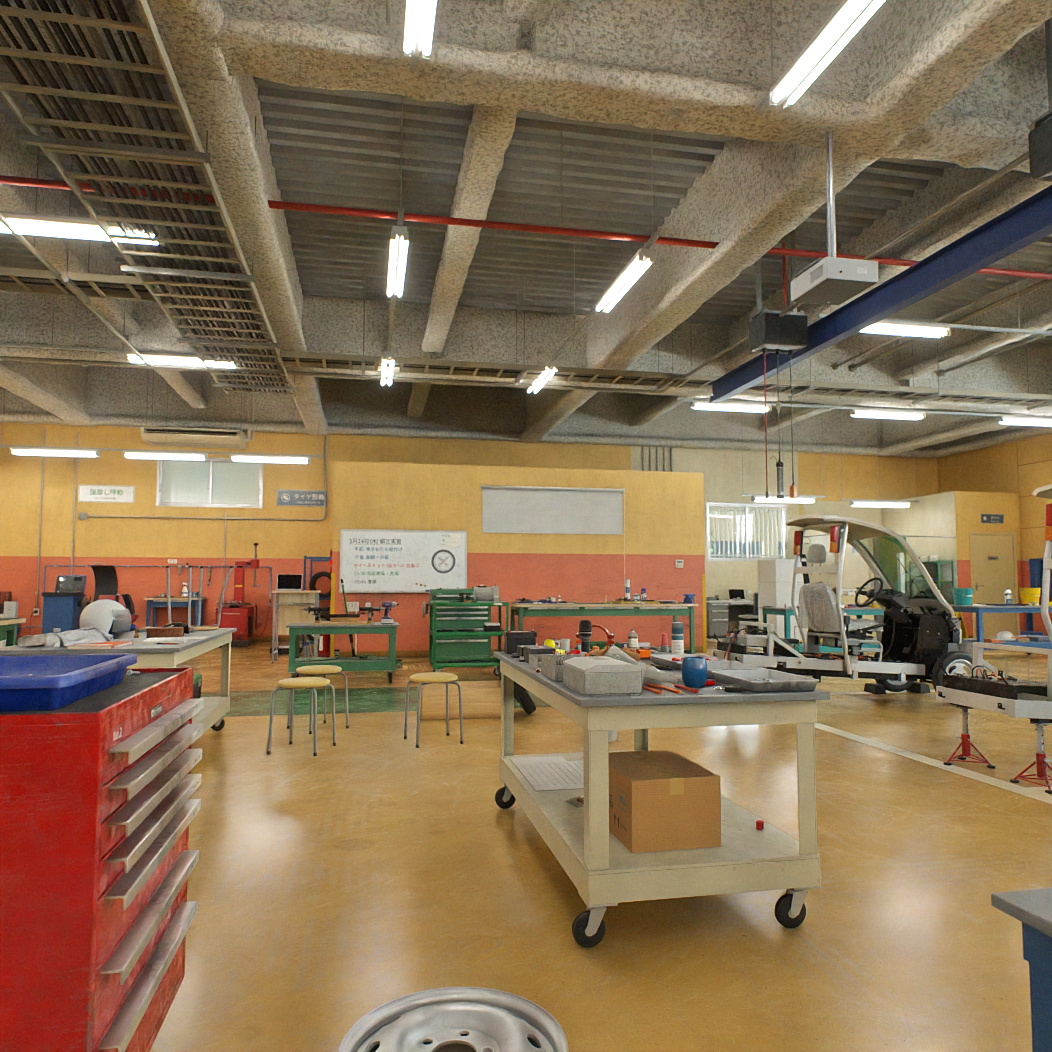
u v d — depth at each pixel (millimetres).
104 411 13578
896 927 2425
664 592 11911
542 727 5763
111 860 1273
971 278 9569
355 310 10337
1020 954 2250
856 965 2184
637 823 2413
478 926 2427
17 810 1208
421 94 4357
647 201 7654
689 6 4550
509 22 4318
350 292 10066
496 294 10179
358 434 14373
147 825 1452
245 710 6496
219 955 2236
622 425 15426
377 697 7242
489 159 5724
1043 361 12432
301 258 9110
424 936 2358
